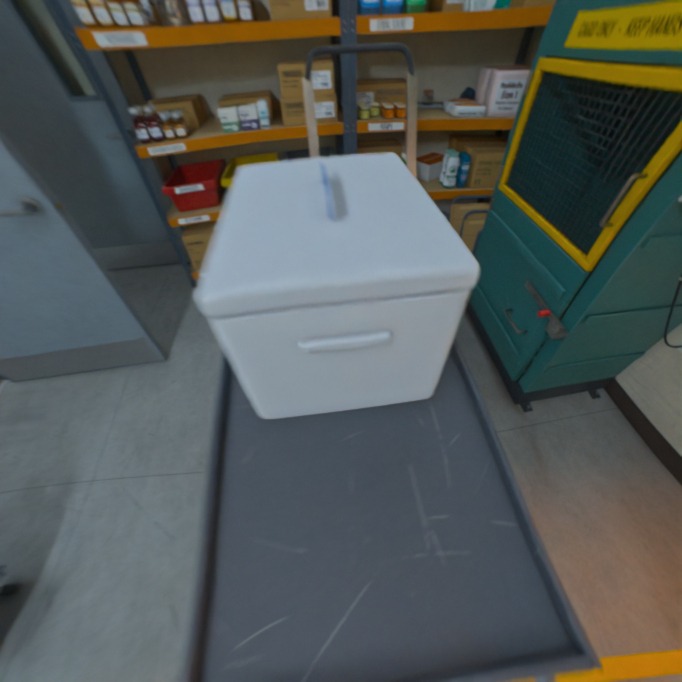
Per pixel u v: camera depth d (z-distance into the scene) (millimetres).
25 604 1045
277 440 544
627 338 1176
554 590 366
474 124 1599
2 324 1374
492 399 1543
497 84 1490
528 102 1081
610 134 1229
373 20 1230
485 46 1698
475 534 430
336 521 453
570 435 1387
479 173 1848
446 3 1357
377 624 366
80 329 1481
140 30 1171
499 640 351
